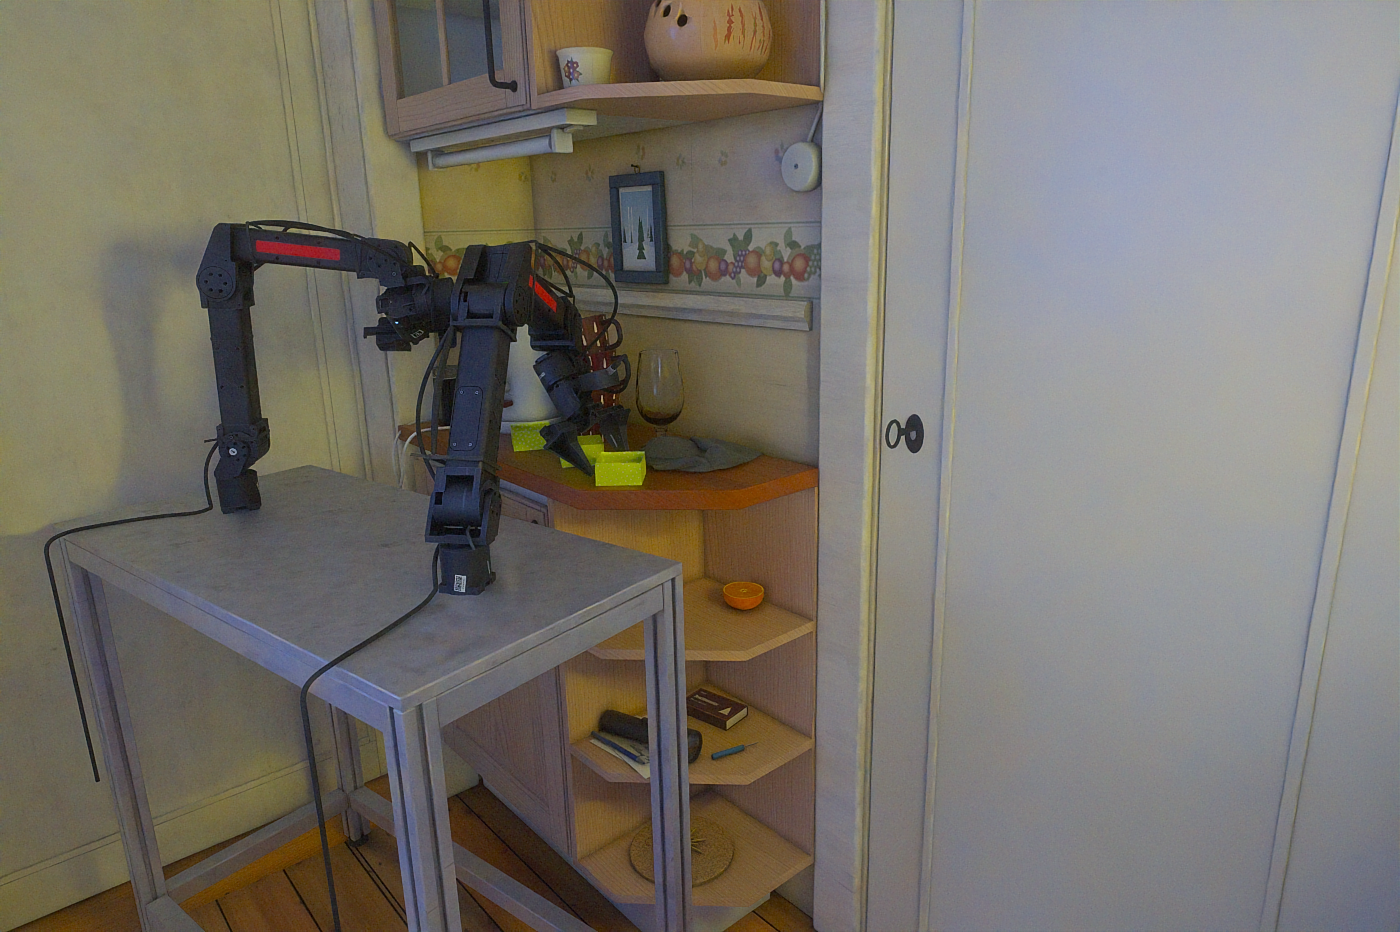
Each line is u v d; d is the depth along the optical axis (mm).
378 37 1643
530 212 1961
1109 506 1103
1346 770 959
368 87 1672
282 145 1758
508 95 1348
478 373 1126
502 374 1152
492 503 1099
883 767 1478
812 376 1431
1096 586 1135
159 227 1647
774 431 1520
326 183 1821
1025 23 1070
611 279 1792
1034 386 1148
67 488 1626
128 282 1631
